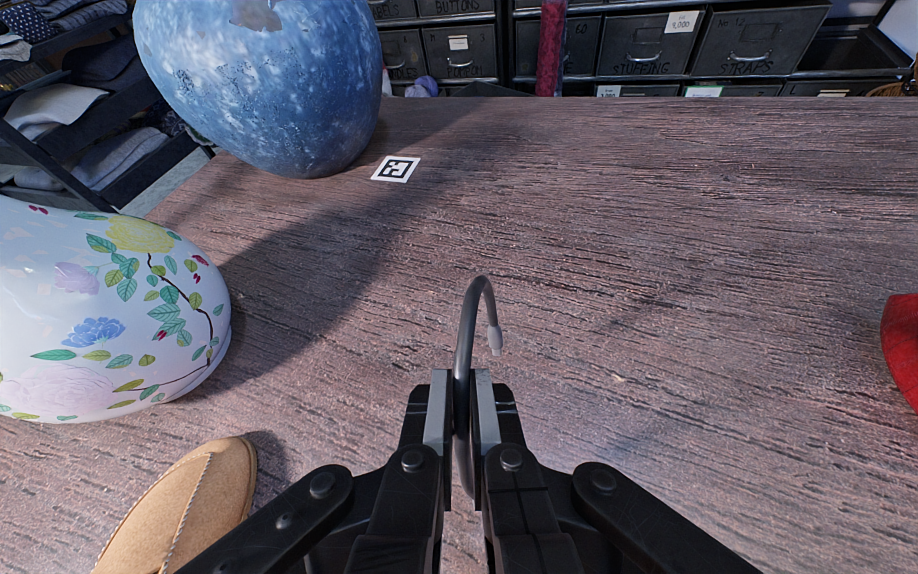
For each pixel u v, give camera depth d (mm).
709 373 290
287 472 288
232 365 361
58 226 249
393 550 54
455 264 404
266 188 563
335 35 392
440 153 554
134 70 1463
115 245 265
